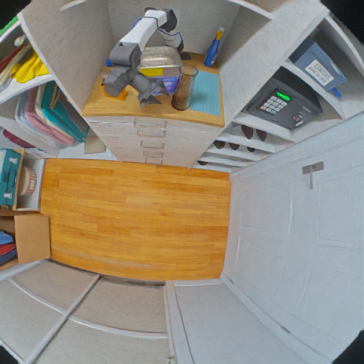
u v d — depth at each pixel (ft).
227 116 1.875
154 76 1.459
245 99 1.364
